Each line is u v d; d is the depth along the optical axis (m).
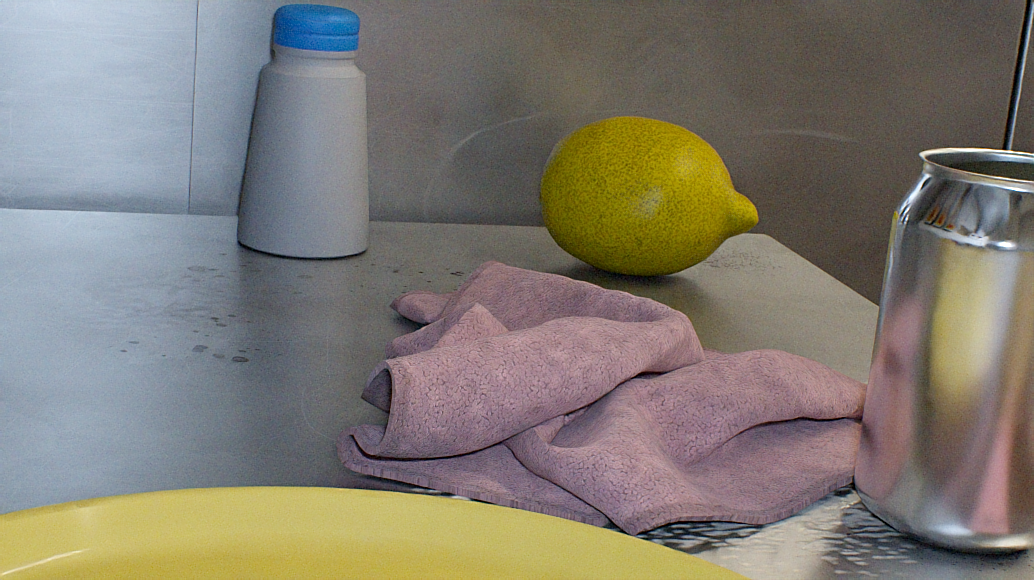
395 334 0.706
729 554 0.521
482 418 0.540
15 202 0.872
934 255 0.515
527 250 0.863
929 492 0.527
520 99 0.920
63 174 0.874
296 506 0.470
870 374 0.549
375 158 0.910
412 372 0.529
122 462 0.547
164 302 0.720
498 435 0.547
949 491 0.524
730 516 0.530
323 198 0.803
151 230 0.834
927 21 0.963
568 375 0.550
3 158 0.865
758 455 0.594
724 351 0.725
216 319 0.702
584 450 0.534
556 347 0.553
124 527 0.453
